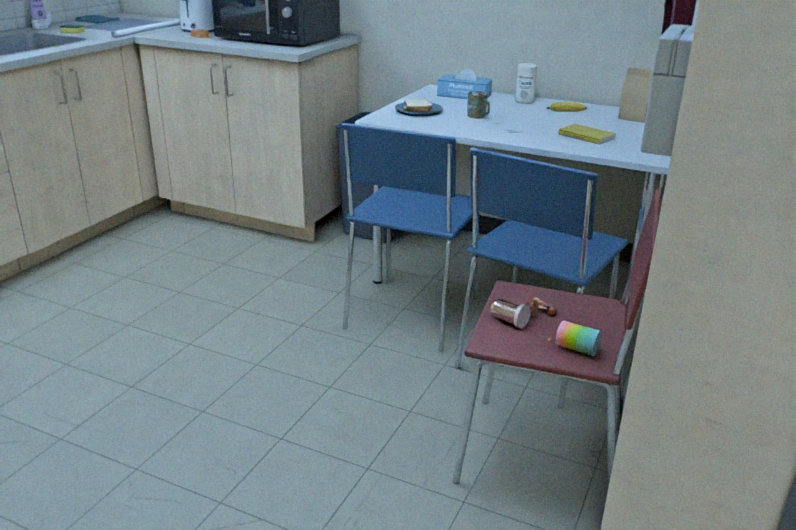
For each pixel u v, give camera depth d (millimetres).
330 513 2029
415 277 3304
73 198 3382
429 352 2759
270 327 2901
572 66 3226
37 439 2284
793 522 1305
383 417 2409
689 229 1191
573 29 3162
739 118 1094
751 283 1183
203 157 3618
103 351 2730
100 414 2399
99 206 3534
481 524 2002
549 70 3276
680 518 1418
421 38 3473
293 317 2973
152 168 3808
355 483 2135
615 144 2685
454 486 2130
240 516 2014
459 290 3201
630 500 1452
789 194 1106
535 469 2199
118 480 2130
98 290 3150
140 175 3740
